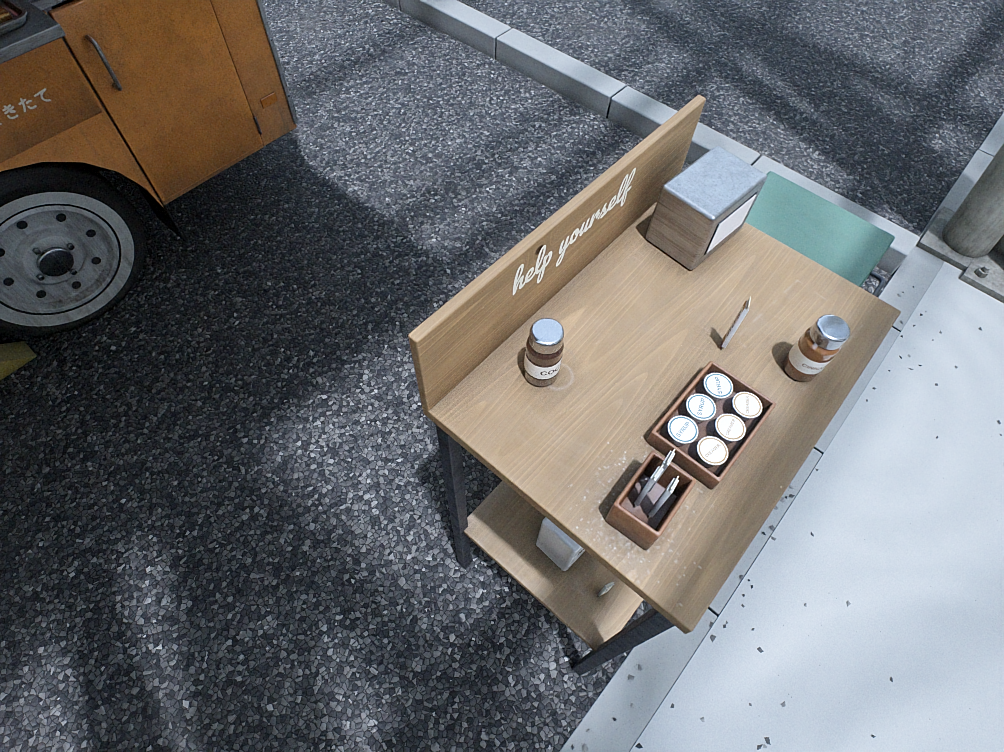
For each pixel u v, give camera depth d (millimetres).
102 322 1869
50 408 1707
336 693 1349
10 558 1484
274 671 1369
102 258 1771
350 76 2589
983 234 1999
